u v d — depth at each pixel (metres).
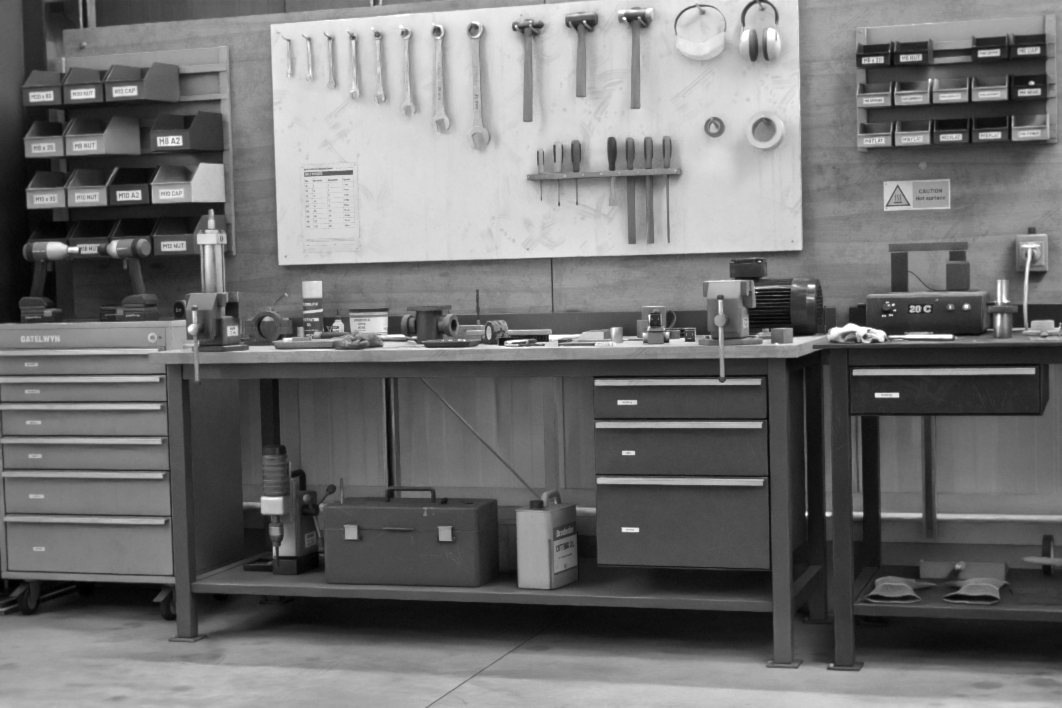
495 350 5.198
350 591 5.439
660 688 4.814
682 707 4.602
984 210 5.490
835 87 5.607
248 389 6.580
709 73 5.692
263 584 5.544
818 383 5.587
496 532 5.555
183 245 6.042
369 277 6.127
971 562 5.625
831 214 5.634
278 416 6.205
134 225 6.267
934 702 4.583
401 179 6.034
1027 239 5.403
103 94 6.110
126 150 6.250
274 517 5.639
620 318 5.834
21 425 6.034
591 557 6.007
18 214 6.505
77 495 5.983
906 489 5.867
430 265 6.056
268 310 6.251
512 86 5.896
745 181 5.677
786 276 5.688
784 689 4.765
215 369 5.530
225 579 5.654
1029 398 4.785
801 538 5.507
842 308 5.640
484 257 5.960
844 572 4.964
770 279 5.489
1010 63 5.438
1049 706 4.511
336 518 5.497
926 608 4.911
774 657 5.039
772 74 5.631
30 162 6.555
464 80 5.945
